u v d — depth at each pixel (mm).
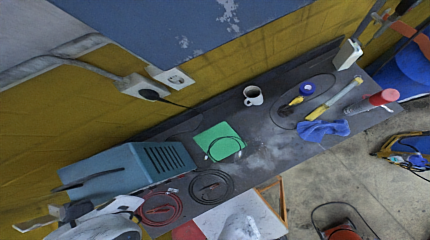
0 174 361
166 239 945
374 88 548
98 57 221
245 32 93
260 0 78
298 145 526
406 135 1267
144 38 68
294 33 389
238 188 511
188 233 899
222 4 70
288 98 548
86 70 230
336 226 1309
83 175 326
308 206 1333
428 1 613
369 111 538
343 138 527
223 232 459
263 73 497
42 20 160
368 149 1386
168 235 972
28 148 325
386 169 1363
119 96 309
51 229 620
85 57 213
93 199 320
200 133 532
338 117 537
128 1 54
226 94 496
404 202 1326
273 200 1343
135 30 63
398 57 631
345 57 481
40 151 352
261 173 516
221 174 510
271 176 515
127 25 60
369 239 1293
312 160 1381
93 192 322
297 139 529
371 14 480
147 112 408
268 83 556
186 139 534
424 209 1317
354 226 1175
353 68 558
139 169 326
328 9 364
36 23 160
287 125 536
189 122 542
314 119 537
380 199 1332
